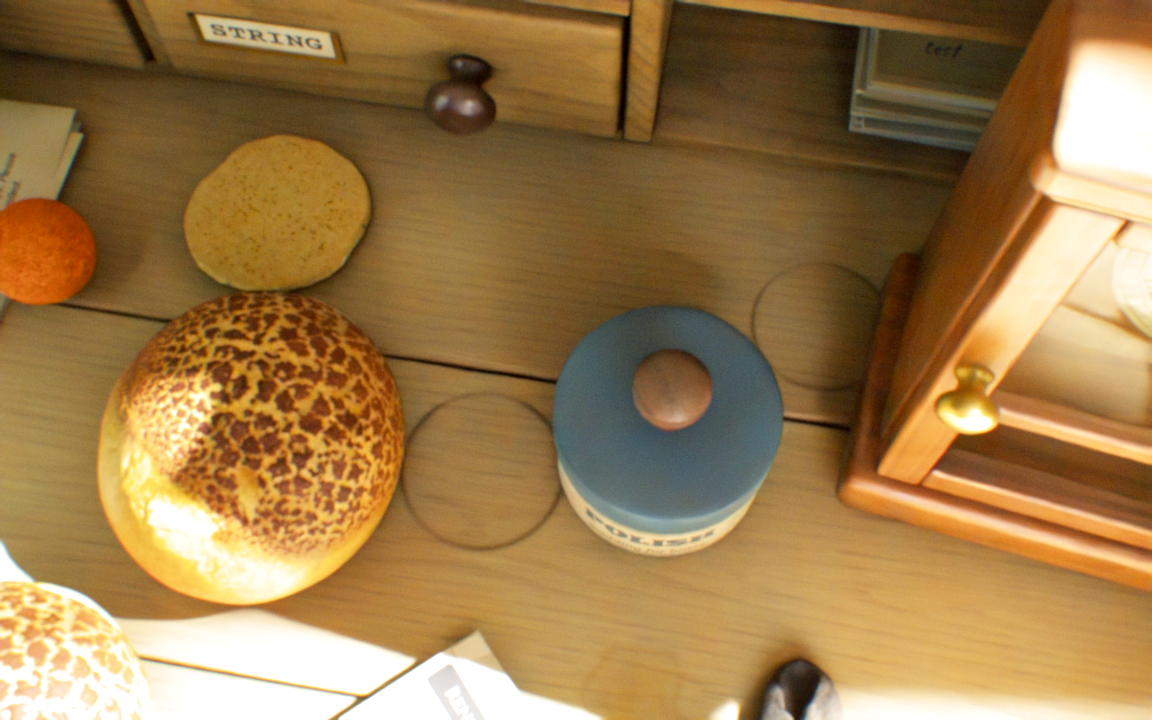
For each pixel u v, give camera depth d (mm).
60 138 576
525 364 544
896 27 481
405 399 539
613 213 569
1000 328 363
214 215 553
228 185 559
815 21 594
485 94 524
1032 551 494
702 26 593
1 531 521
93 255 542
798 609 507
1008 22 475
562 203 571
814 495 523
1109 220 303
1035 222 320
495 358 545
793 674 495
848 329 548
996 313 356
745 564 513
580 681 498
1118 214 297
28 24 566
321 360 480
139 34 571
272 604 510
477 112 523
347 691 498
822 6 479
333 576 513
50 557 517
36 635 449
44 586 475
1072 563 493
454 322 551
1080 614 505
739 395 478
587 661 501
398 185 575
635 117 563
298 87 575
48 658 445
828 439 531
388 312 553
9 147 579
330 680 499
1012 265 335
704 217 568
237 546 464
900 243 562
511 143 582
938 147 570
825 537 517
